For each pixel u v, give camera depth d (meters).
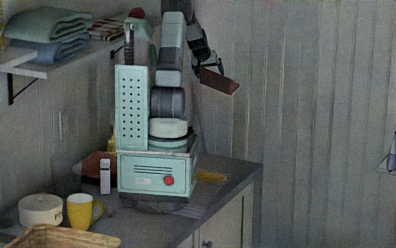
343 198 4.567
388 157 4.090
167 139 3.424
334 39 4.364
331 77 4.421
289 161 4.633
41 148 3.637
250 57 4.567
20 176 3.543
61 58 3.306
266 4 4.457
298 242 4.737
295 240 4.741
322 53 4.407
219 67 3.999
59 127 3.726
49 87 3.621
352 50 4.342
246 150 4.716
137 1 4.117
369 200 4.512
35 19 3.269
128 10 4.061
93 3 3.806
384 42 4.269
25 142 3.537
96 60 3.893
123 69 3.321
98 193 3.656
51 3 3.548
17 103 3.455
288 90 4.531
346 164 4.511
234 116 4.692
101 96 3.972
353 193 4.537
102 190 3.648
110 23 3.709
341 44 4.356
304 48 4.438
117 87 3.341
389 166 4.031
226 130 4.732
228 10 4.547
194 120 4.794
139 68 3.309
